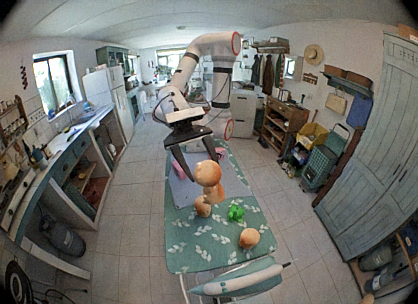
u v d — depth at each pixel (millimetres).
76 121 1455
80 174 1284
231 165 736
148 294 718
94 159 1540
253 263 323
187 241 422
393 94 318
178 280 867
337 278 616
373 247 461
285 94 1887
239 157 2226
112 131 2191
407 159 272
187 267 347
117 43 2593
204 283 294
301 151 1869
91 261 828
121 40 2408
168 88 404
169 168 722
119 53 2626
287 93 1893
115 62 2358
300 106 1823
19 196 322
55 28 468
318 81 1449
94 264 814
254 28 2308
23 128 556
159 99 410
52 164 686
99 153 1527
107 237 1103
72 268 536
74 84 1491
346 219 837
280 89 2101
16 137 459
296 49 1622
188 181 650
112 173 1854
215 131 688
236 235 438
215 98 618
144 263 960
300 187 1671
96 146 1466
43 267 379
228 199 568
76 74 1412
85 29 984
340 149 1154
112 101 1988
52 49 697
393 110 355
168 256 373
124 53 2981
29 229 442
